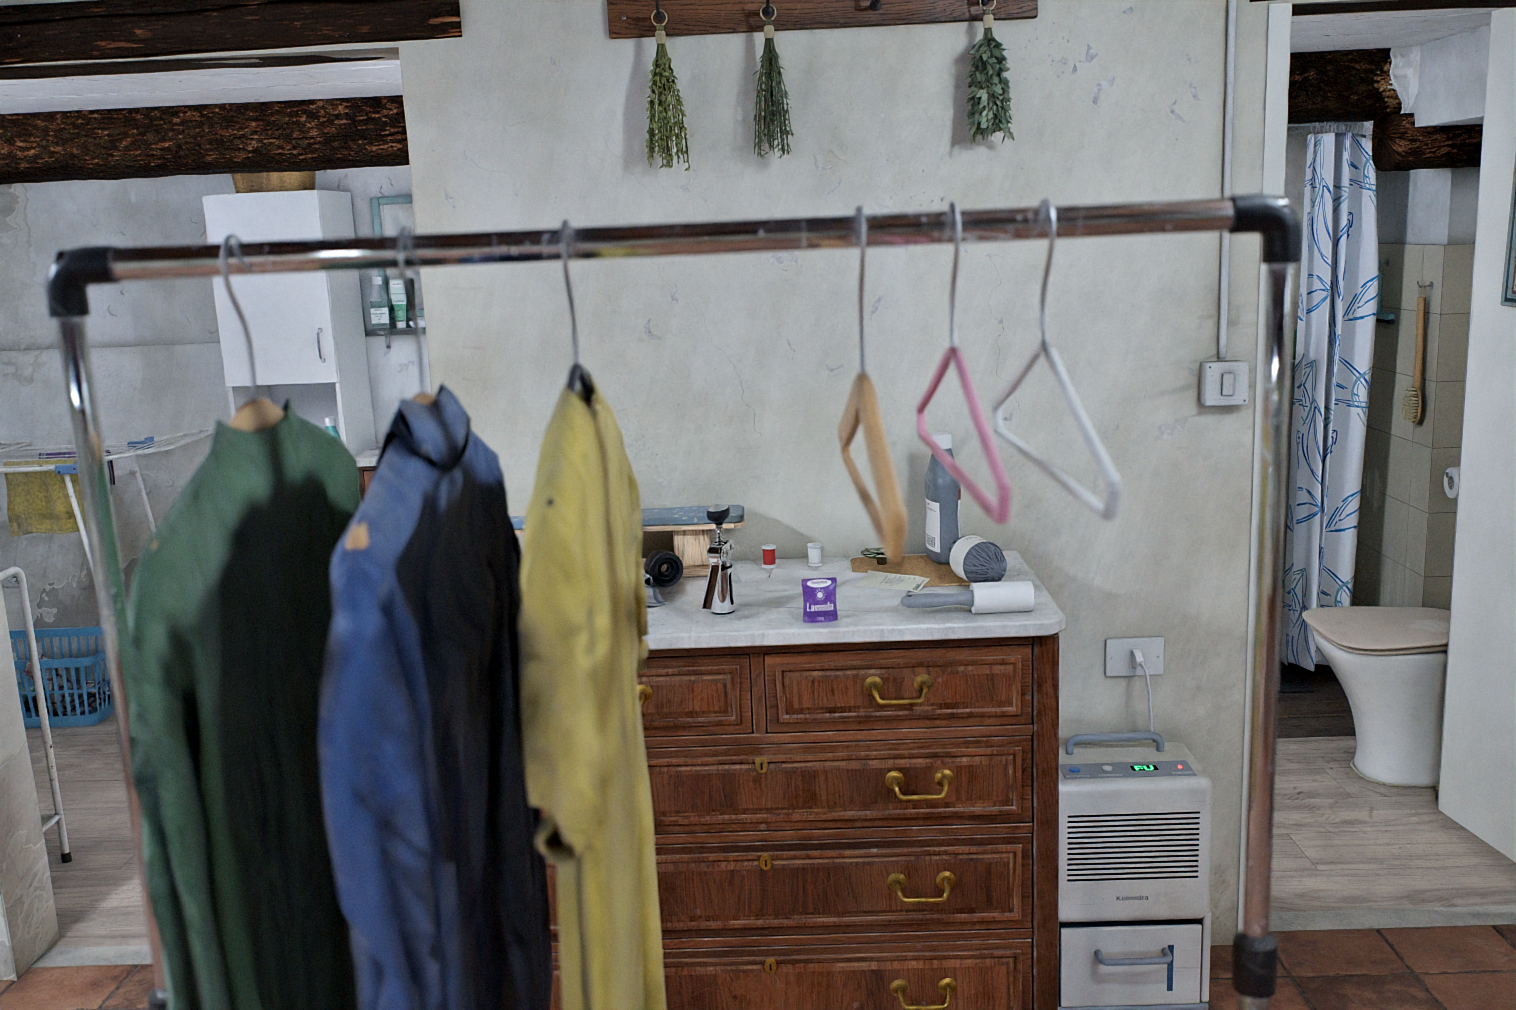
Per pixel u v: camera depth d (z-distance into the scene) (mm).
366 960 886
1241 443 2669
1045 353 1014
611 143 2574
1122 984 2627
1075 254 2601
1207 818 2553
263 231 4372
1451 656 3397
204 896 866
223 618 918
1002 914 2356
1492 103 3103
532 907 1274
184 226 4745
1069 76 2532
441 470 1005
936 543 2587
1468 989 2694
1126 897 2587
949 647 2262
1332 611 3776
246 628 961
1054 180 2573
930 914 2360
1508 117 3052
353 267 1006
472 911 1066
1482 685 3281
